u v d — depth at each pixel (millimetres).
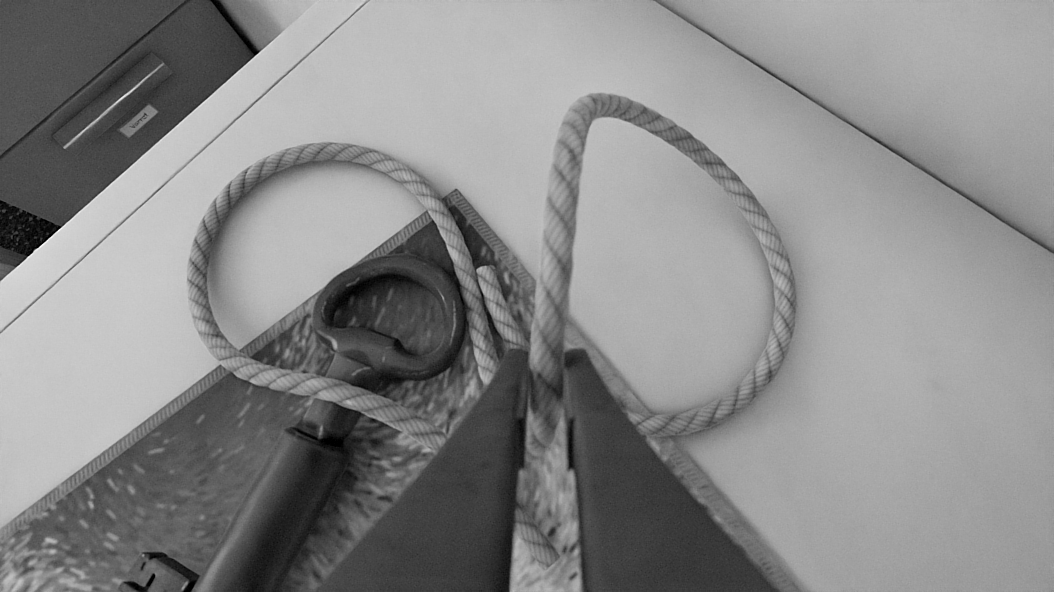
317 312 188
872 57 184
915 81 180
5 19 736
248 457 187
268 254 209
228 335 201
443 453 81
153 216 217
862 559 168
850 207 199
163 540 181
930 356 183
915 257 193
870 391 181
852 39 184
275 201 215
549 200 111
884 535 169
